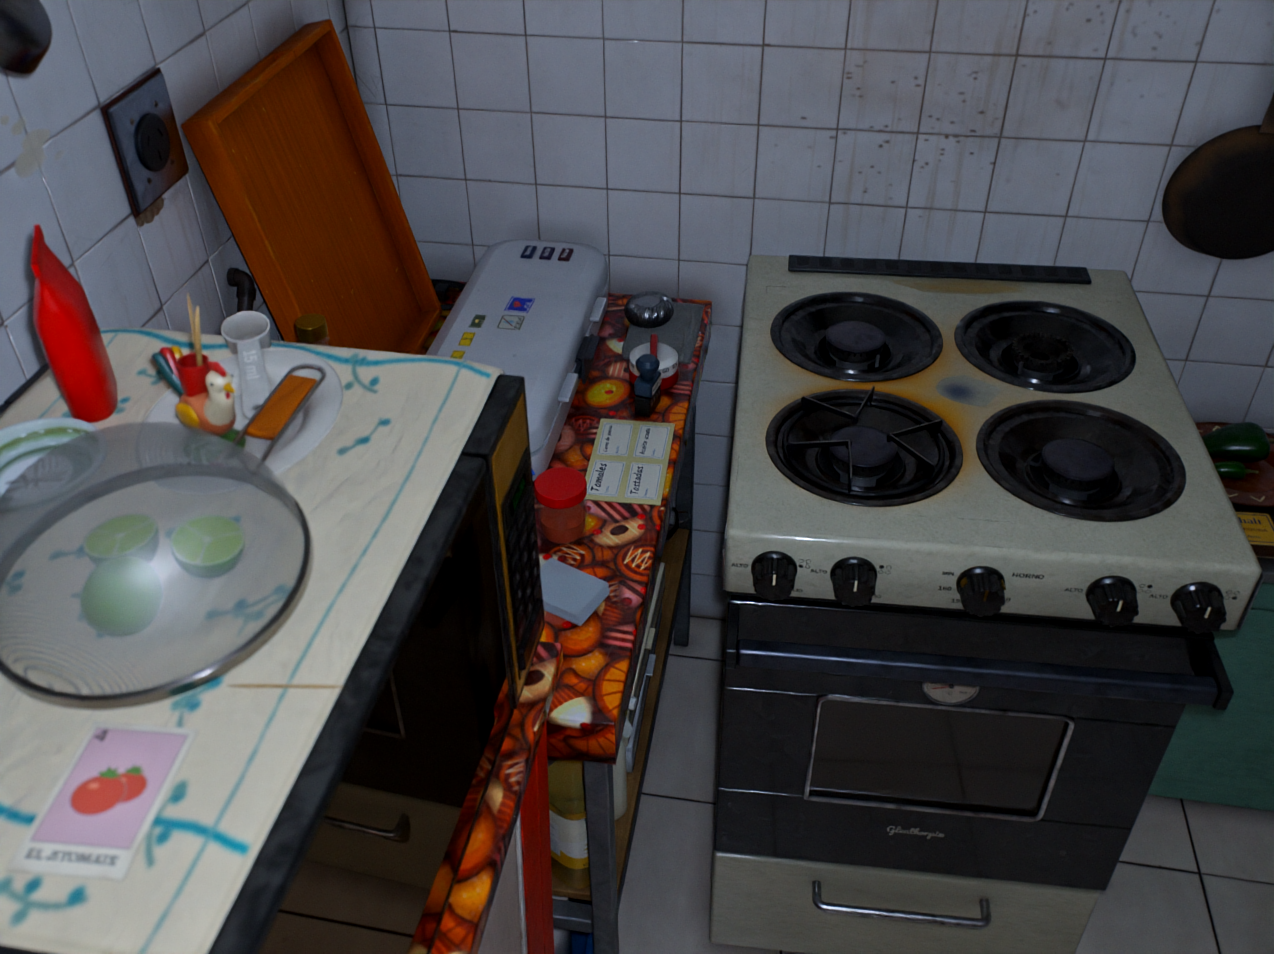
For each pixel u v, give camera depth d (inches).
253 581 25.13
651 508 54.58
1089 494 51.33
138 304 46.90
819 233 66.97
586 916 56.66
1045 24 57.98
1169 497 46.27
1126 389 52.58
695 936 67.73
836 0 58.94
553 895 60.45
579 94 64.31
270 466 30.13
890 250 66.85
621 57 62.63
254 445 31.63
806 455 50.44
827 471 52.85
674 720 80.34
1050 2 57.32
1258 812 74.08
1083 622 47.32
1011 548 44.23
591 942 63.74
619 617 48.93
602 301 64.59
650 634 64.95
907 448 48.08
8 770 23.36
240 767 23.29
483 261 66.28
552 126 65.73
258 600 27.09
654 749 78.40
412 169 68.95
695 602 87.29
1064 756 52.01
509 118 65.89
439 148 67.79
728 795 56.78
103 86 43.37
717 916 64.10
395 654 25.97
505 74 64.33
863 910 59.48
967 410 51.44
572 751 45.90
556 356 58.21
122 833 22.05
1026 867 57.44
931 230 65.68
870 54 60.29
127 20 44.48
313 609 26.79
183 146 49.10
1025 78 59.72
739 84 62.42
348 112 61.34
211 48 50.58
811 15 59.60
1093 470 47.82
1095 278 60.70
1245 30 56.65
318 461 31.29
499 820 35.58
